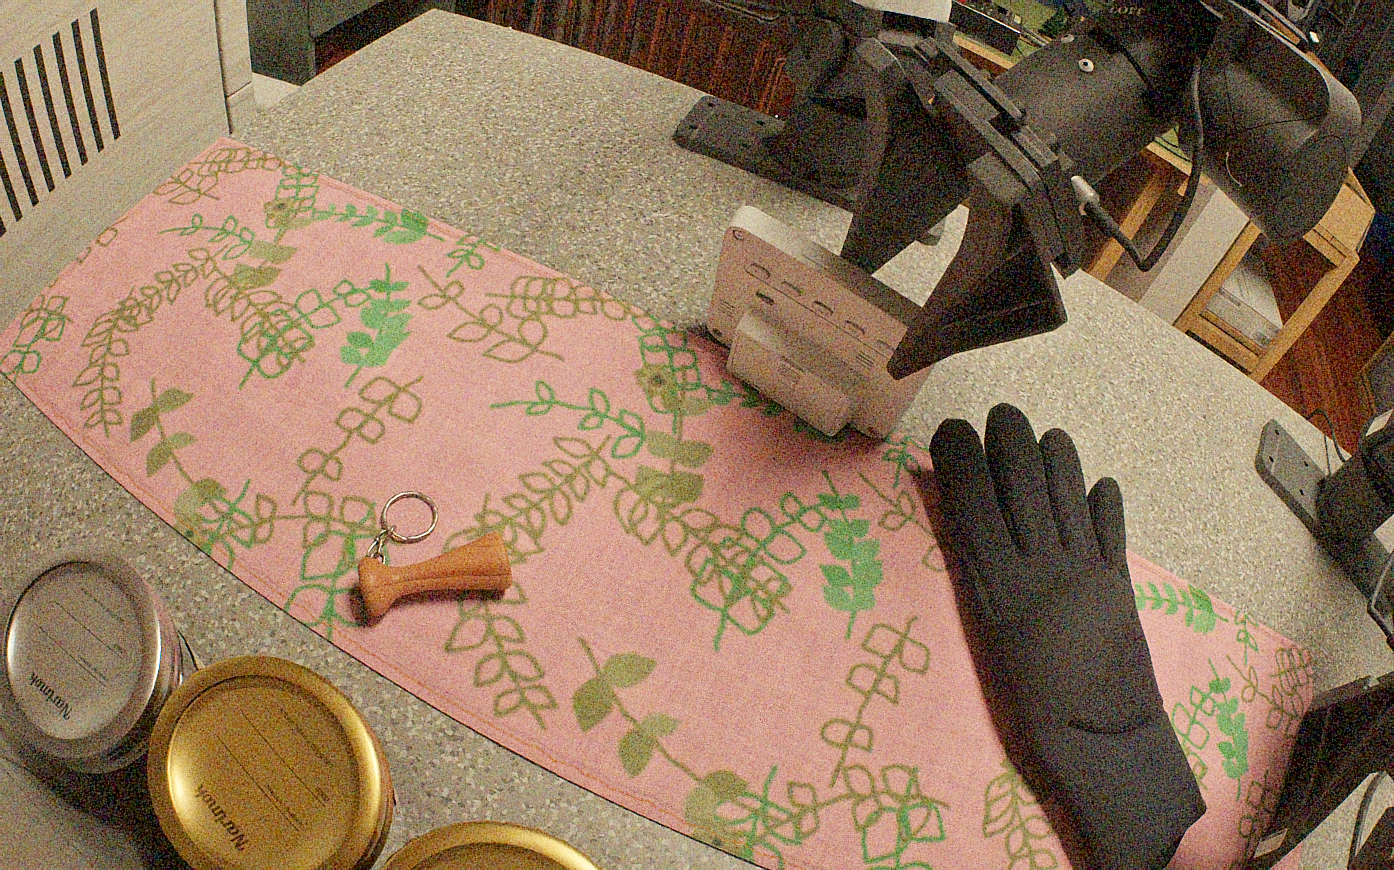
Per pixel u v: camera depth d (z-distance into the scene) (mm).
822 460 397
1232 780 320
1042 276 274
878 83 273
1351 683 217
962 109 241
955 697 332
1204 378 521
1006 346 483
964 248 269
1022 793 308
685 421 395
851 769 306
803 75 467
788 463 392
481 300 417
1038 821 301
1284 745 339
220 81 486
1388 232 3292
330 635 297
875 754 311
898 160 306
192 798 167
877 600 355
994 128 240
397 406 366
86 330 353
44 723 162
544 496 354
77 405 326
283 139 477
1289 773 233
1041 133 239
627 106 560
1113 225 248
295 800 176
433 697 292
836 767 305
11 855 93
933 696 331
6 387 320
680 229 484
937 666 339
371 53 559
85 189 406
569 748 291
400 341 391
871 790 301
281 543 315
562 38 1525
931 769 310
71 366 338
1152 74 233
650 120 554
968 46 1316
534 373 395
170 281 382
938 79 251
